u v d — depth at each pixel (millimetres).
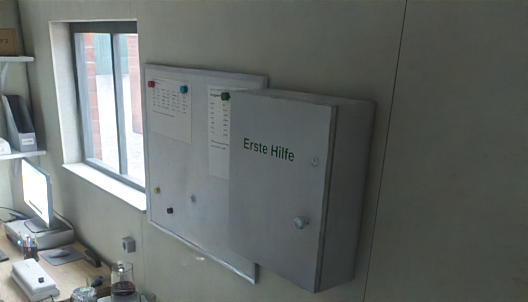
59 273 2567
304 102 1110
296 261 1250
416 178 1099
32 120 3202
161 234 2135
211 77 1582
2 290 2383
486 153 966
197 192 1801
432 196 1078
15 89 3081
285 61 1333
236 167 1360
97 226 2720
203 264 1912
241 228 1405
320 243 1176
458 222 1043
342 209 1185
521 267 961
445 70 993
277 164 1226
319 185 1129
